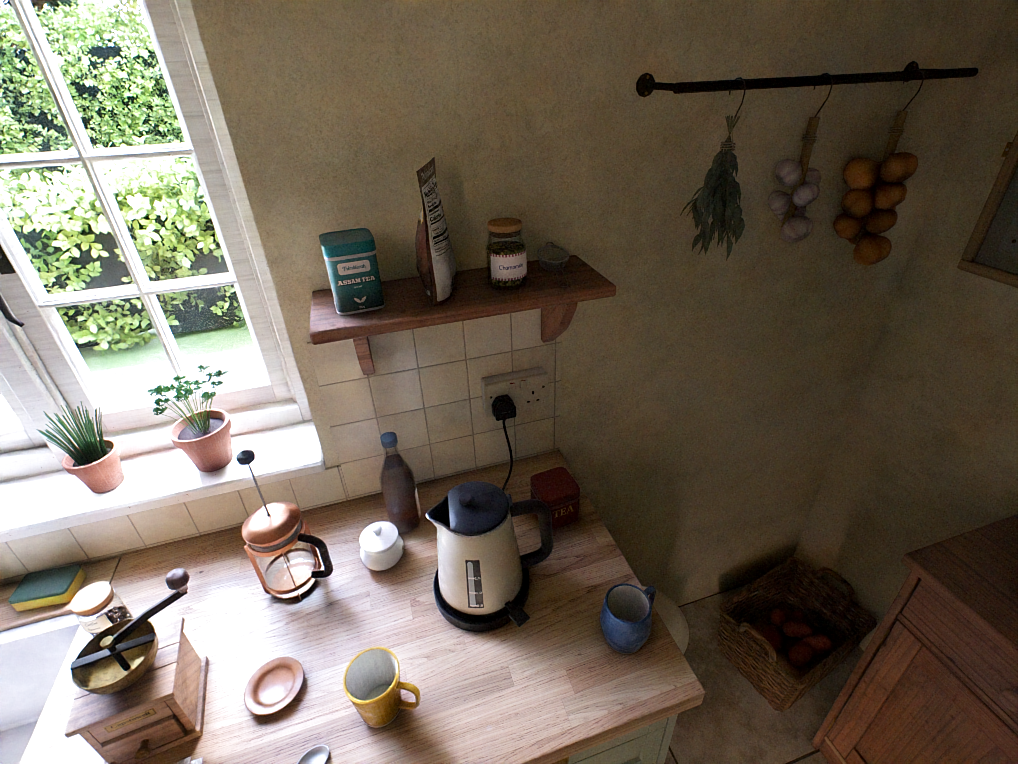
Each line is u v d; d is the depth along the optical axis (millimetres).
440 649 871
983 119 1150
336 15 743
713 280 1197
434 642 882
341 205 871
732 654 1700
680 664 839
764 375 1417
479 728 767
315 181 841
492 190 937
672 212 1074
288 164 817
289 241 874
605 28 861
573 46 859
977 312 1232
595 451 1360
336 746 752
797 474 1714
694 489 1578
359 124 820
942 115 1165
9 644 920
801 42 978
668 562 1738
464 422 1166
